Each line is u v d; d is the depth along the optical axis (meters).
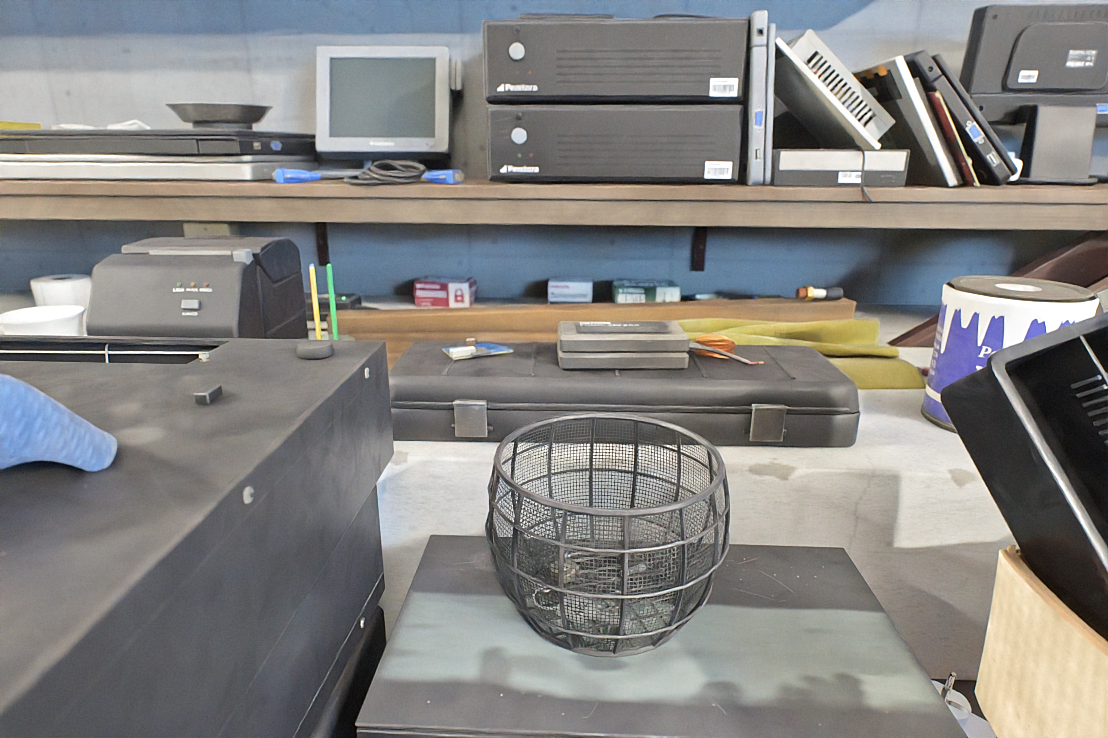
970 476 0.519
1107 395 0.333
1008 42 0.839
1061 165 0.836
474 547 0.535
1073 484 0.357
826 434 0.552
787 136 0.946
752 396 0.546
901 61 0.749
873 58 0.988
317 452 0.349
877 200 0.766
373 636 0.473
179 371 0.402
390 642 0.431
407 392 0.554
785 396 0.545
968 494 0.521
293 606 0.323
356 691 0.437
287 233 1.124
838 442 0.554
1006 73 0.851
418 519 0.560
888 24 0.973
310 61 1.039
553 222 0.803
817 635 0.438
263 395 0.363
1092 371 0.338
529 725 0.369
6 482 0.267
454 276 1.099
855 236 1.067
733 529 0.544
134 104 1.075
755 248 1.082
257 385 0.379
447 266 1.124
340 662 0.417
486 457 0.541
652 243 1.090
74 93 1.076
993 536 0.531
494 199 0.799
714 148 0.786
